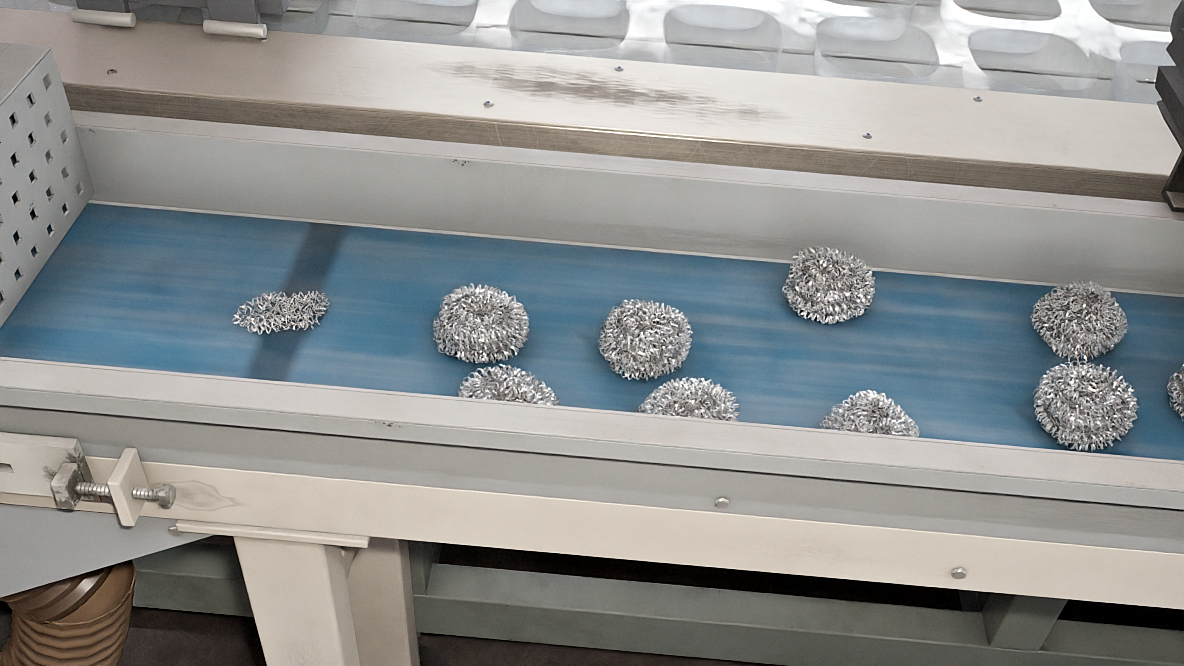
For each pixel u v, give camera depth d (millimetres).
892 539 708
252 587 792
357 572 1084
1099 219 831
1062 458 643
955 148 874
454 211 866
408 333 785
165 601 1380
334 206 871
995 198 835
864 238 857
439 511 720
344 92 886
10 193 756
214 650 1522
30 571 803
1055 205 832
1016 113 919
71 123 830
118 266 822
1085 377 748
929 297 847
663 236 869
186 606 1384
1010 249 854
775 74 945
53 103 802
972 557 715
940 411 757
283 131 849
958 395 770
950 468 632
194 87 879
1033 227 839
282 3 919
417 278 830
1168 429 757
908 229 848
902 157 868
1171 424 760
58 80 806
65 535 771
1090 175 867
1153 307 853
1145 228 833
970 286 860
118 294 799
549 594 1347
